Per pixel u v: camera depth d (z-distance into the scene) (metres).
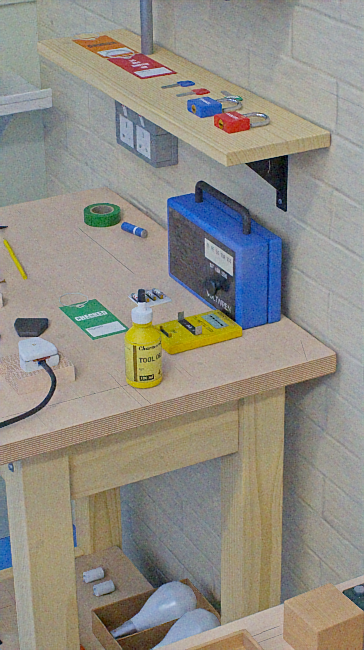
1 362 1.892
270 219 2.061
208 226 2.025
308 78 1.884
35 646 1.965
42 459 1.845
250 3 1.975
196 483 2.510
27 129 2.776
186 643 1.478
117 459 1.919
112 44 2.257
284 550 2.259
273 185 1.997
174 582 2.477
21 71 2.722
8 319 2.058
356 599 1.511
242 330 2.014
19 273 2.202
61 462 1.862
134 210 2.428
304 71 1.889
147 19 2.177
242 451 2.008
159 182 2.370
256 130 1.870
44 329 2.018
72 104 2.632
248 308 1.999
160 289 2.141
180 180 2.297
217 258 2.017
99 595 2.570
